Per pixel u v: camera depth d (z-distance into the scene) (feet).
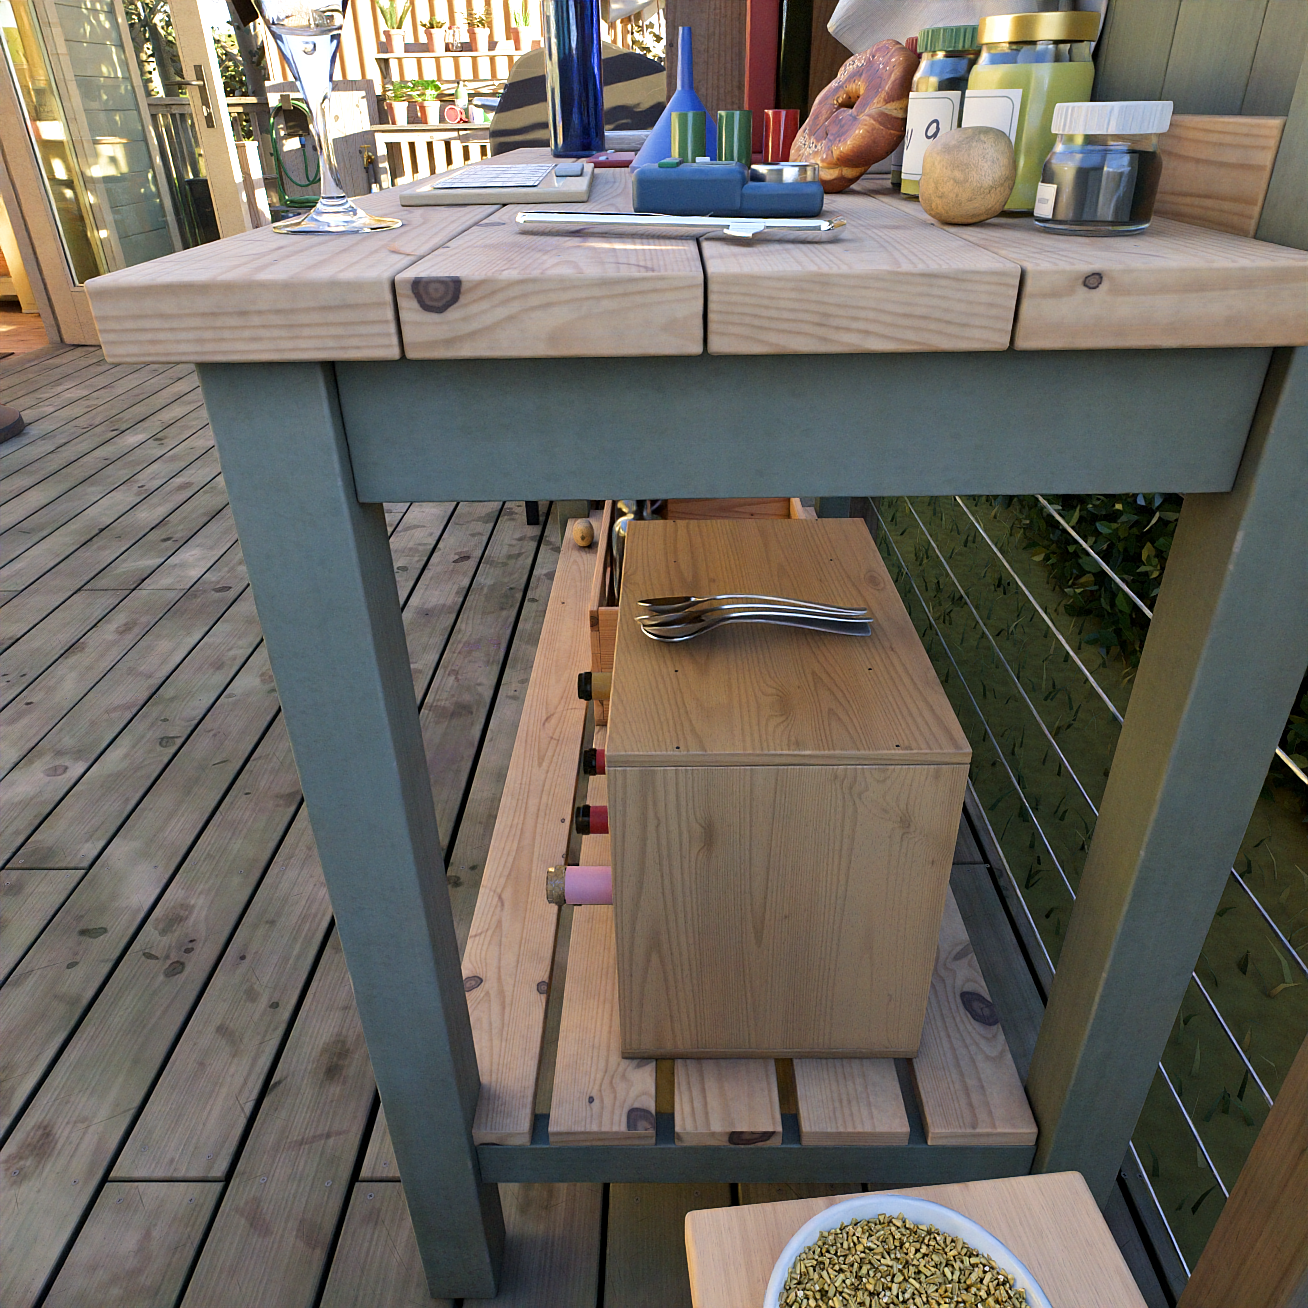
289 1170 3.141
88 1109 3.351
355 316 1.357
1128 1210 2.985
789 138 2.674
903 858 2.277
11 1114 3.339
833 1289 1.217
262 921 4.111
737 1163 2.531
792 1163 2.528
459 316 1.356
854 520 3.290
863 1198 1.314
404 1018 2.188
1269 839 4.673
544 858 3.366
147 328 1.369
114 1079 3.453
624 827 2.239
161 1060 3.519
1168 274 1.318
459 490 1.606
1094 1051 2.219
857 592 2.809
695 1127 2.472
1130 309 1.341
